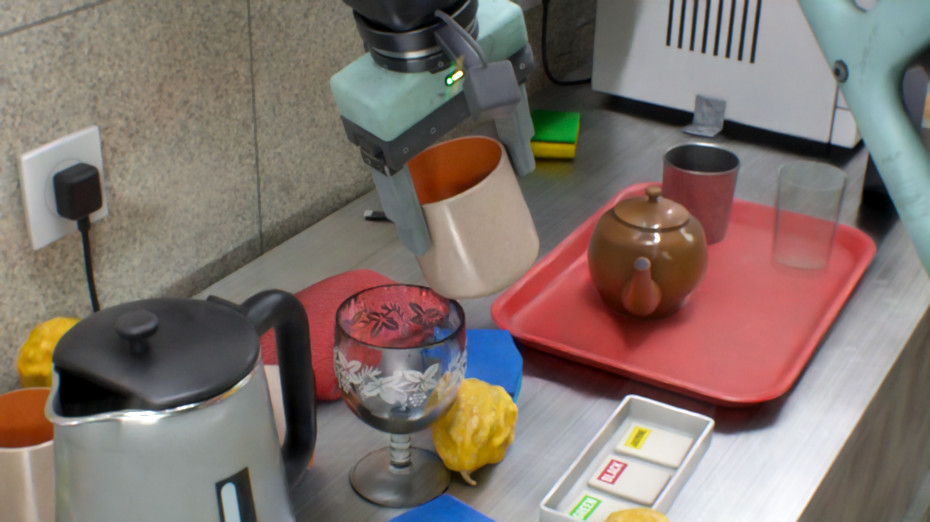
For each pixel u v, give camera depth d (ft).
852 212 4.691
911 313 4.040
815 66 5.050
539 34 5.722
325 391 3.530
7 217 3.395
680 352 3.792
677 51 5.347
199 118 3.947
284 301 2.709
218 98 3.998
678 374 3.686
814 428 3.477
